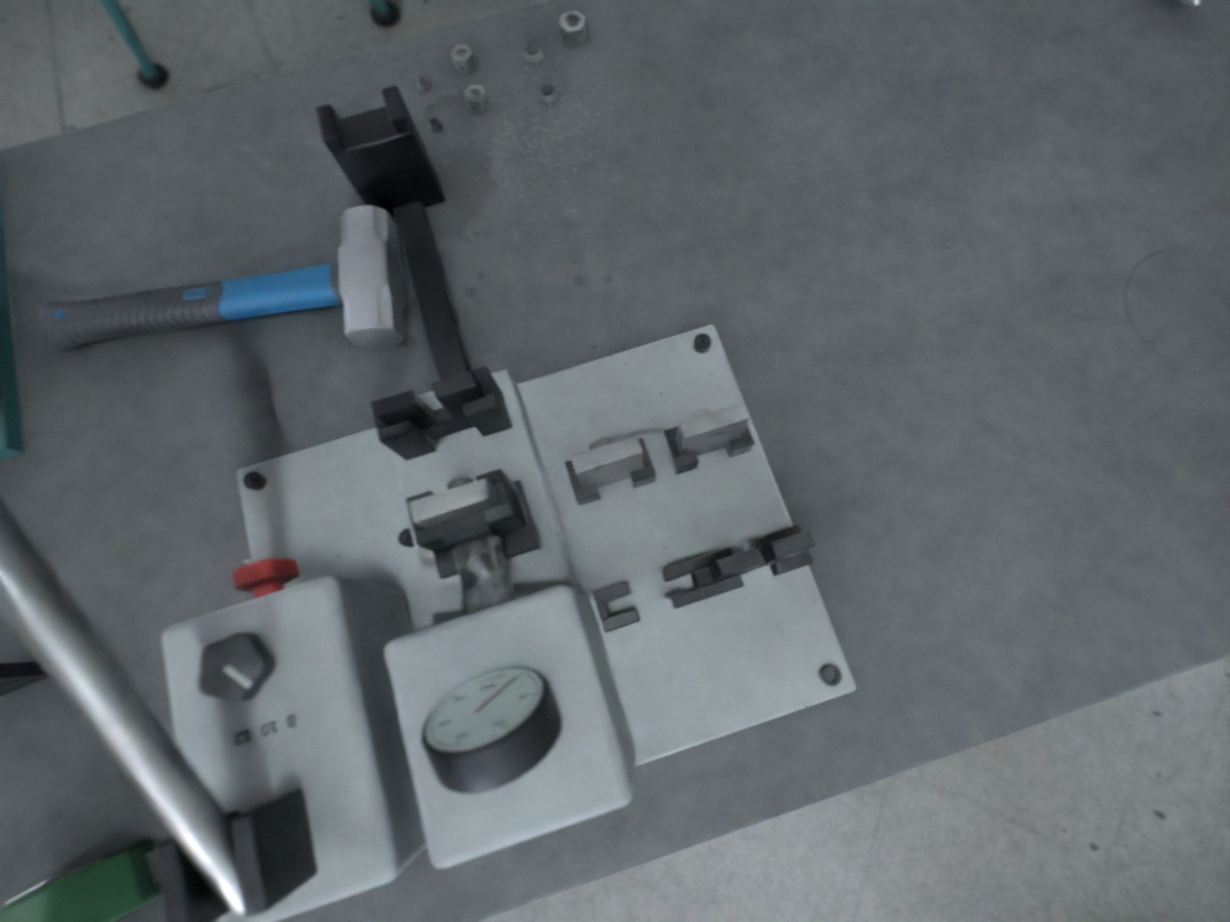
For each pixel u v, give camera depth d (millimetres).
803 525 464
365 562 449
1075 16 571
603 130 551
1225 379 485
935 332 499
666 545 448
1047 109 548
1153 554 455
